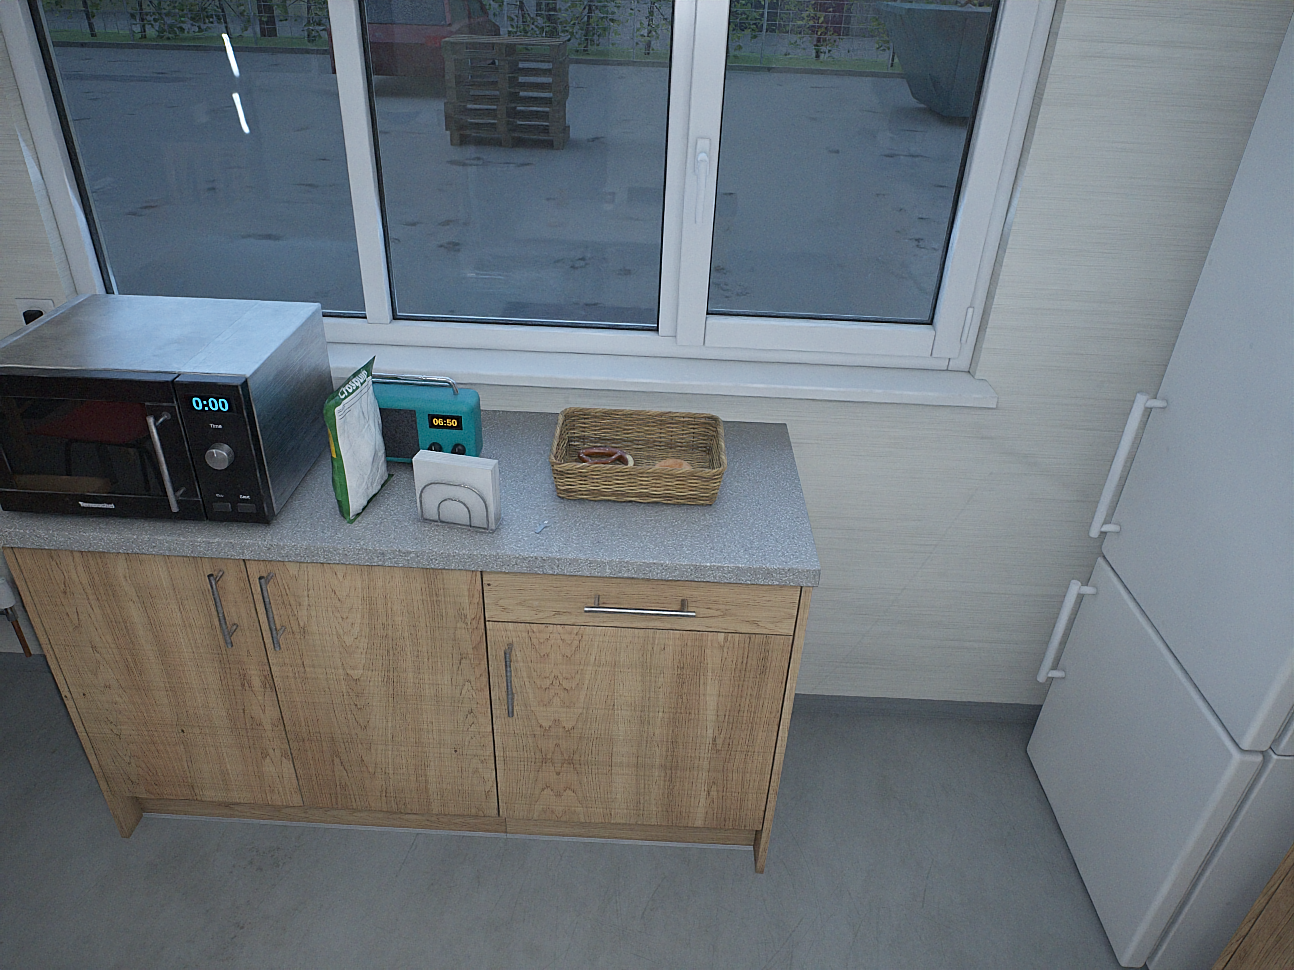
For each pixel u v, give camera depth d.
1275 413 1.443
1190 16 1.574
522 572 1.562
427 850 2.056
